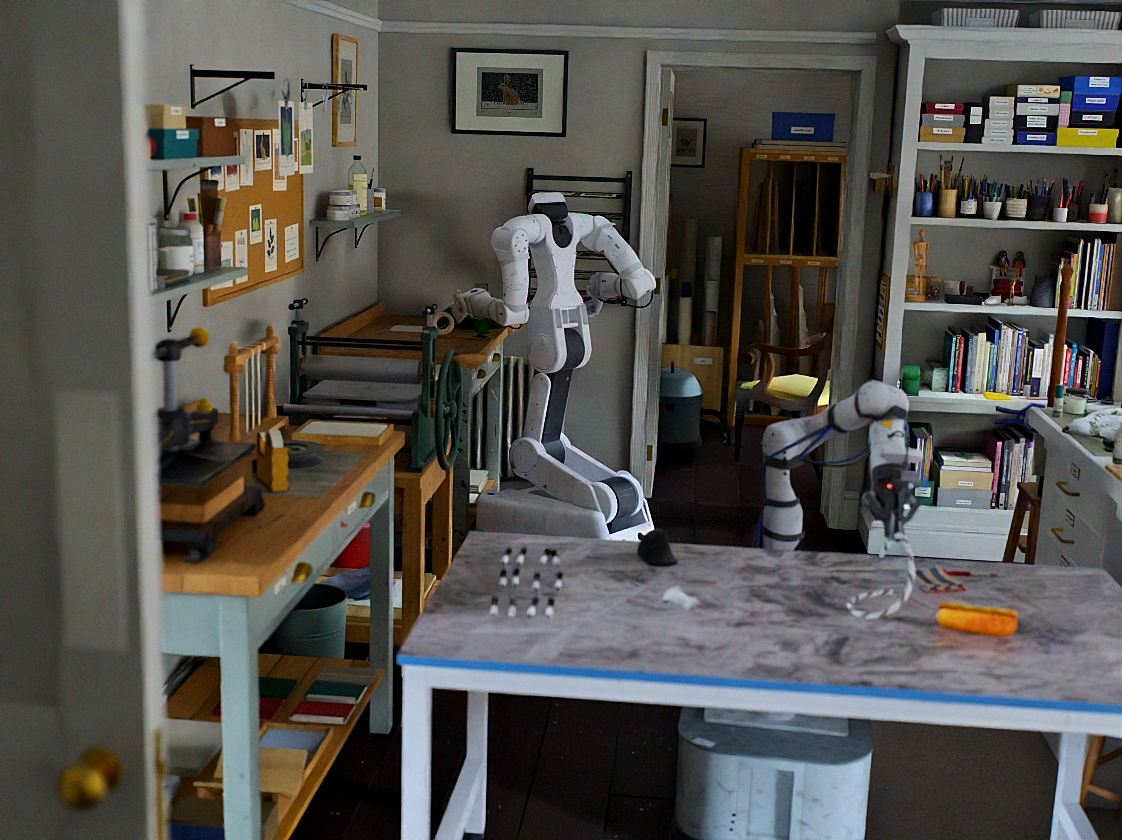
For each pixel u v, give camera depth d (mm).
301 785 3210
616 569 3036
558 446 5223
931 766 3861
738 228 8031
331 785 3653
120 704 1488
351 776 3706
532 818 3512
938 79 5814
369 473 3436
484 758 3357
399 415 4272
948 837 3471
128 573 1454
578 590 2890
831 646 2618
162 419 2776
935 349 6046
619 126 5933
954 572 3054
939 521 5797
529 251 6057
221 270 3682
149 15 3503
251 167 4323
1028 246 5916
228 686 2644
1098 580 3065
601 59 5883
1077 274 5642
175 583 2599
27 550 1485
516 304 4913
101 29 1340
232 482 2899
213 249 3674
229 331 4234
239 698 2647
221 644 2629
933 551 5803
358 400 4414
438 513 4778
